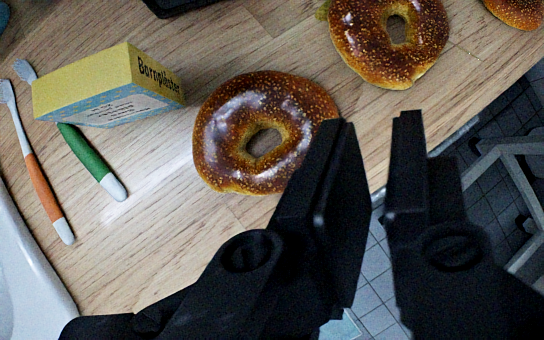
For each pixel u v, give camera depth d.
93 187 0.287
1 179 0.290
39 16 0.282
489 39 0.253
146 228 0.286
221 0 0.269
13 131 0.291
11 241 0.275
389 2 0.233
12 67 0.287
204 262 0.284
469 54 0.256
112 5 0.276
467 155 1.085
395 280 0.064
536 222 0.901
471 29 0.254
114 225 0.288
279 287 0.056
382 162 0.269
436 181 0.068
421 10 0.231
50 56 0.283
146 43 0.276
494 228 1.092
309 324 0.065
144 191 0.284
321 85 0.268
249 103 0.245
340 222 0.070
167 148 0.280
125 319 0.065
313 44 0.266
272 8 0.266
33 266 0.275
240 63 0.271
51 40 0.282
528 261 0.969
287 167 0.248
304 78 0.248
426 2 0.228
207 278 0.057
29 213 0.295
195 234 0.283
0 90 0.280
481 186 1.088
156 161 0.281
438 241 0.051
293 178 0.086
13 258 0.277
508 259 1.094
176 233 0.284
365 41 0.238
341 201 0.072
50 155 0.289
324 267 0.066
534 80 1.001
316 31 0.265
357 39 0.238
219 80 0.273
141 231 0.286
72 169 0.288
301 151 0.245
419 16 0.232
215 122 0.250
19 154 0.292
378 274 1.134
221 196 0.279
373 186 0.270
